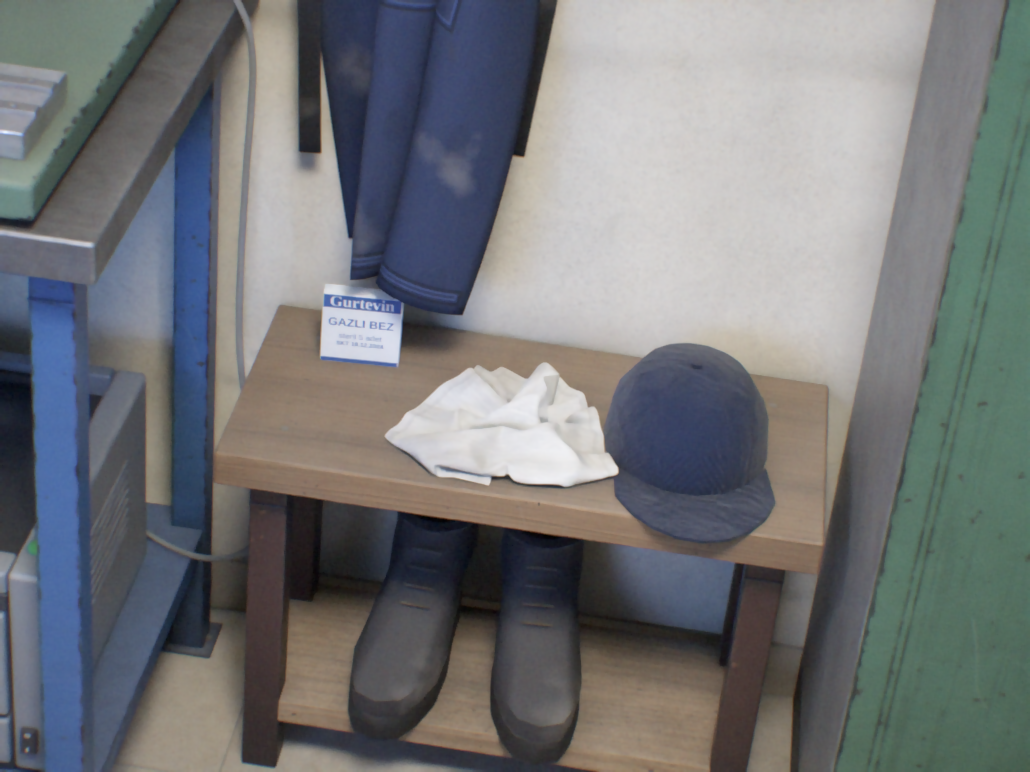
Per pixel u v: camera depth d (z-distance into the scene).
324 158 2.431
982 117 1.759
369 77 2.370
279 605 2.420
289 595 2.456
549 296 2.486
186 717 2.605
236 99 2.407
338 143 2.417
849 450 2.457
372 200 2.304
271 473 2.278
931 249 1.953
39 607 2.070
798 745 2.553
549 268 2.467
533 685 2.452
